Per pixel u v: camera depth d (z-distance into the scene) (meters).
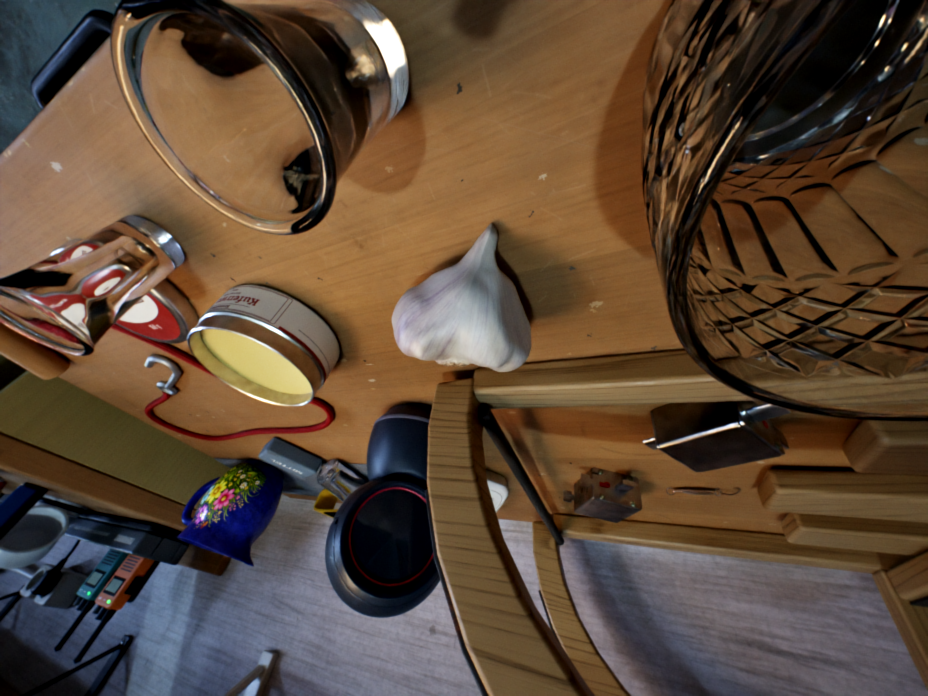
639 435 0.262
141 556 0.590
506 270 0.173
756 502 0.306
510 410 0.273
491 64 0.113
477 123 0.126
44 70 0.223
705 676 0.342
